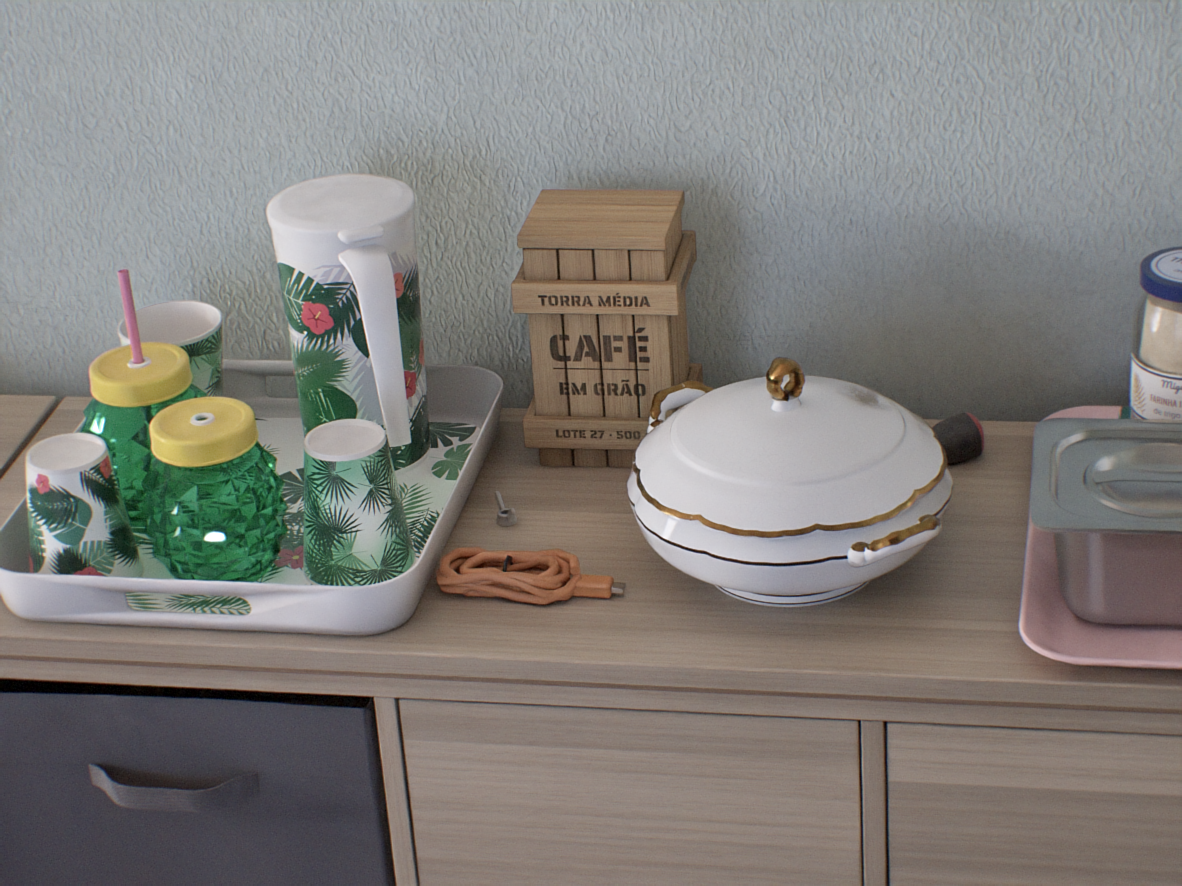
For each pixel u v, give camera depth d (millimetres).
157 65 2222
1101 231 2135
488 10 2145
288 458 2211
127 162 2268
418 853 2021
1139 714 1847
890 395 2236
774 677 1888
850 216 2169
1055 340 2185
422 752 1978
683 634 1935
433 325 2285
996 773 1893
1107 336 2175
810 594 1957
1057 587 1948
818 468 1896
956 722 1877
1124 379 2190
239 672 1972
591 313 2098
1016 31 2072
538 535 2078
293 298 2106
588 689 1922
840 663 1887
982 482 2106
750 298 2219
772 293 2213
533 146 2192
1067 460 1929
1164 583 1859
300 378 2147
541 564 2005
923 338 2206
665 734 1930
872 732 1896
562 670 1918
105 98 2245
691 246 2155
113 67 2230
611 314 2097
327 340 2106
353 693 1962
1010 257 2159
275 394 2346
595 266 2089
